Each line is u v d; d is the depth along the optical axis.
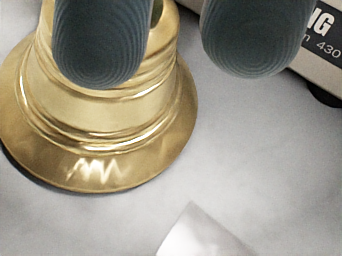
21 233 0.114
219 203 0.132
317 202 0.139
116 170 0.127
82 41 0.053
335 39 0.150
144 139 0.130
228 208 0.131
